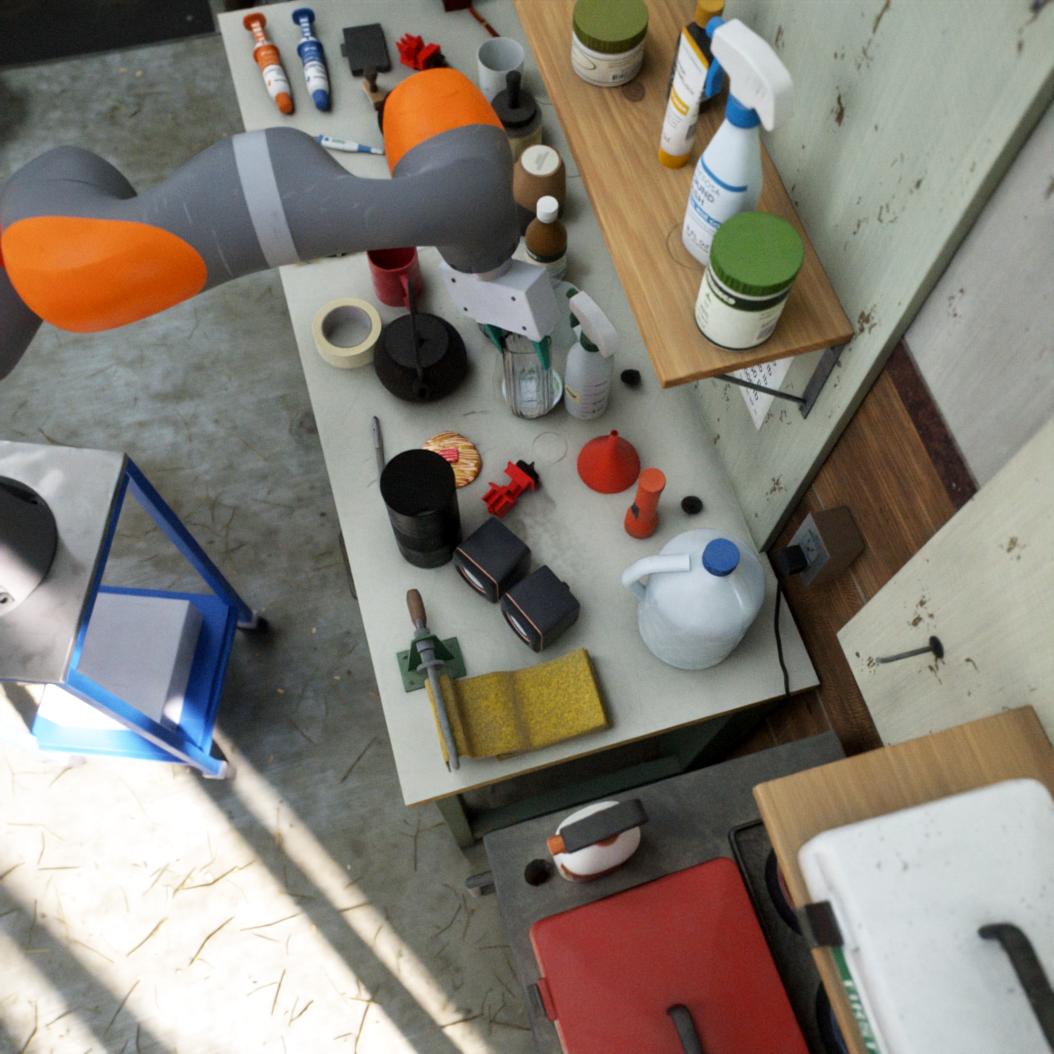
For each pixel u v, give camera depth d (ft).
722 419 4.984
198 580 8.026
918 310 3.149
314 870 7.189
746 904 3.550
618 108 3.809
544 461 5.173
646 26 3.688
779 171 3.695
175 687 6.749
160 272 3.306
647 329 3.430
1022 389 2.751
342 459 5.165
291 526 8.216
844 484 3.980
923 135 2.789
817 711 4.935
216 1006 6.852
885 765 2.900
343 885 7.152
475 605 4.865
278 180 3.333
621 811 3.215
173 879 7.159
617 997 3.431
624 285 3.532
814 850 2.598
